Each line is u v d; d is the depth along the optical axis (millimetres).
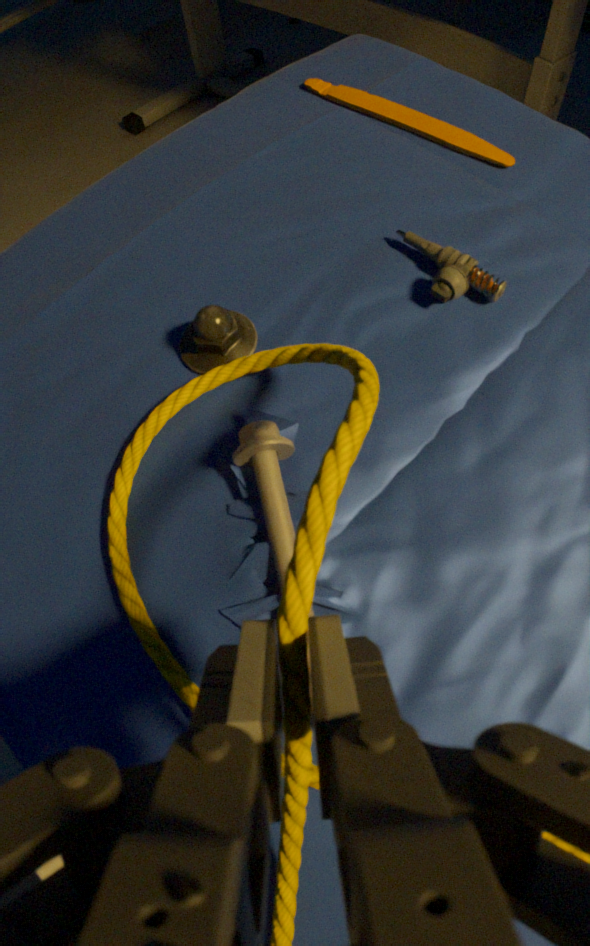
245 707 79
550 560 160
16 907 57
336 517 169
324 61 273
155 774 69
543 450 174
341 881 65
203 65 1334
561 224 213
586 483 168
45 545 174
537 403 181
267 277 210
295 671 103
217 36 1287
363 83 262
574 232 211
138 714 152
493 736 65
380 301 201
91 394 195
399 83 259
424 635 155
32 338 209
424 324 196
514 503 168
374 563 164
